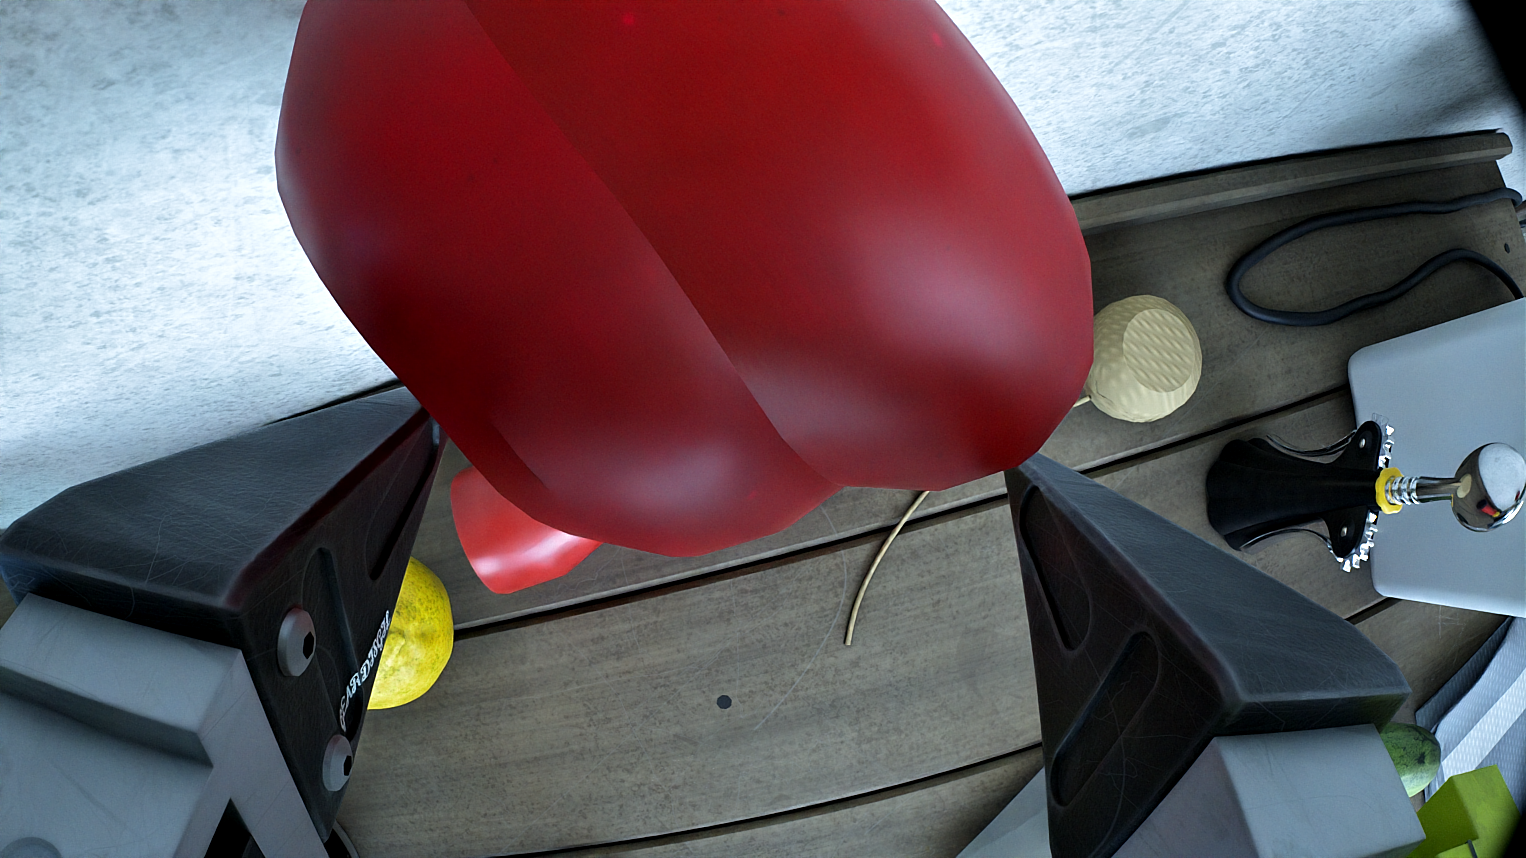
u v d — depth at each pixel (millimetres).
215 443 77
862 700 359
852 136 58
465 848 386
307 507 66
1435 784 289
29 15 88
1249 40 189
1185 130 269
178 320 233
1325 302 326
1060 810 75
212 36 116
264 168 167
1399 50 189
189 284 211
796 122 58
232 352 279
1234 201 327
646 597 378
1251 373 334
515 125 59
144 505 62
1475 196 296
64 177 135
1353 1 157
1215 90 230
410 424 91
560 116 59
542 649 384
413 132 58
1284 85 226
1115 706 70
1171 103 240
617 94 58
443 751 390
